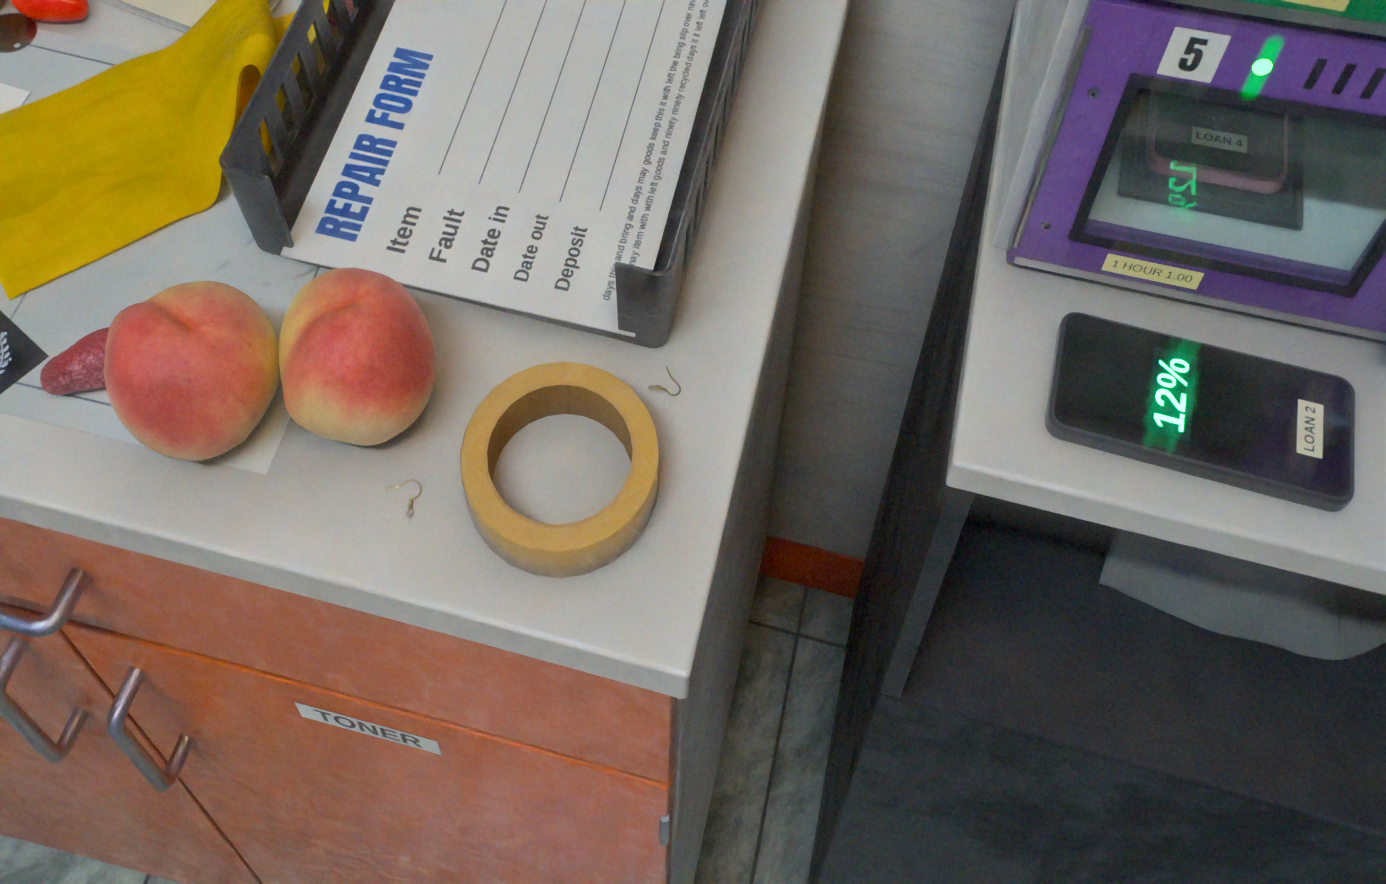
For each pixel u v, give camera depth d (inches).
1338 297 26.80
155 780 36.75
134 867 54.26
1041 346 27.59
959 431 26.53
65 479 26.55
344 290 25.47
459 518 26.23
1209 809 36.30
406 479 26.66
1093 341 27.18
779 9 33.74
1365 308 26.86
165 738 38.97
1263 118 29.45
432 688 30.32
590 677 27.42
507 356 28.22
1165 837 38.47
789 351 48.94
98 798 46.66
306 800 40.36
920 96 40.17
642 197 29.88
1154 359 26.96
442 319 28.68
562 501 26.46
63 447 26.91
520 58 32.01
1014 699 36.35
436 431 27.25
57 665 36.07
